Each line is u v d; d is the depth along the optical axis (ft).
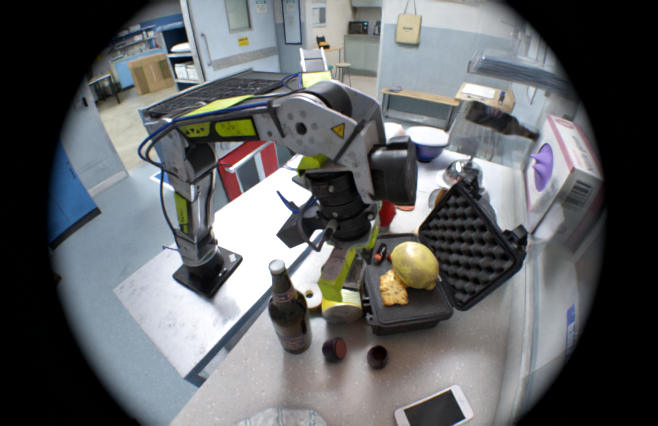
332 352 1.297
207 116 0.840
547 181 1.145
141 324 1.778
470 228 1.374
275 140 0.807
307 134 0.722
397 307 1.378
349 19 17.387
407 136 0.724
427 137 2.819
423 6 8.430
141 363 3.865
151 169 8.870
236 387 1.269
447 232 1.515
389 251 1.683
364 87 16.355
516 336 1.311
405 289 1.462
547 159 1.194
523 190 2.210
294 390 1.264
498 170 2.874
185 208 1.376
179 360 1.594
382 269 1.574
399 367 1.340
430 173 2.821
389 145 0.731
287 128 0.738
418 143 2.734
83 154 6.902
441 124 10.286
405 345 1.432
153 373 3.759
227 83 6.170
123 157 9.799
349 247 0.971
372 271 1.564
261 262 2.241
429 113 10.904
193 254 1.807
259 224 2.616
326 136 0.700
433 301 1.397
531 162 1.494
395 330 1.423
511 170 2.884
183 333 1.743
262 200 2.924
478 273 1.269
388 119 11.869
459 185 1.486
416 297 1.420
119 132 12.147
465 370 1.301
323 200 0.907
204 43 9.023
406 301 1.383
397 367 1.340
